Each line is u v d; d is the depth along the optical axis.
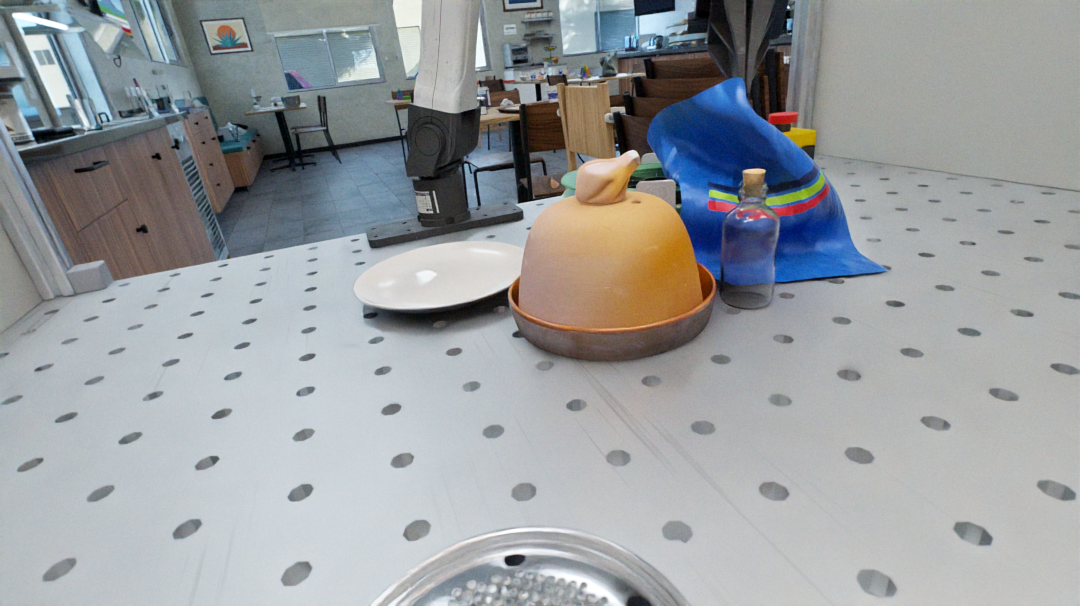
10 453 0.328
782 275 0.447
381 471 0.279
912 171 0.725
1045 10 0.570
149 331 0.480
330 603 0.211
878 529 0.218
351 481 0.275
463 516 0.246
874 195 0.641
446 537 0.236
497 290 0.436
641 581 0.166
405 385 0.354
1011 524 0.214
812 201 0.441
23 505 0.283
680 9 8.854
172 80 5.987
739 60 0.418
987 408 0.277
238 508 0.265
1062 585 0.189
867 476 0.244
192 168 2.939
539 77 7.459
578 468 0.267
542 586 0.166
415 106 0.609
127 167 1.909
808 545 0.214
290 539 0.243
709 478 0.252
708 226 0.463
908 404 0.286
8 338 0.498
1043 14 0.572
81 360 0.439
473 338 0.406
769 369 0.329
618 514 0.238
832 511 0.228
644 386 0.326
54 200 1.333
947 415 0.276
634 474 0.259
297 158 8.015
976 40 0.635
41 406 0.376
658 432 0.286
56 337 0.489
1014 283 0.401
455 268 0.530
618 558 0.173
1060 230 0.485
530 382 0.343
